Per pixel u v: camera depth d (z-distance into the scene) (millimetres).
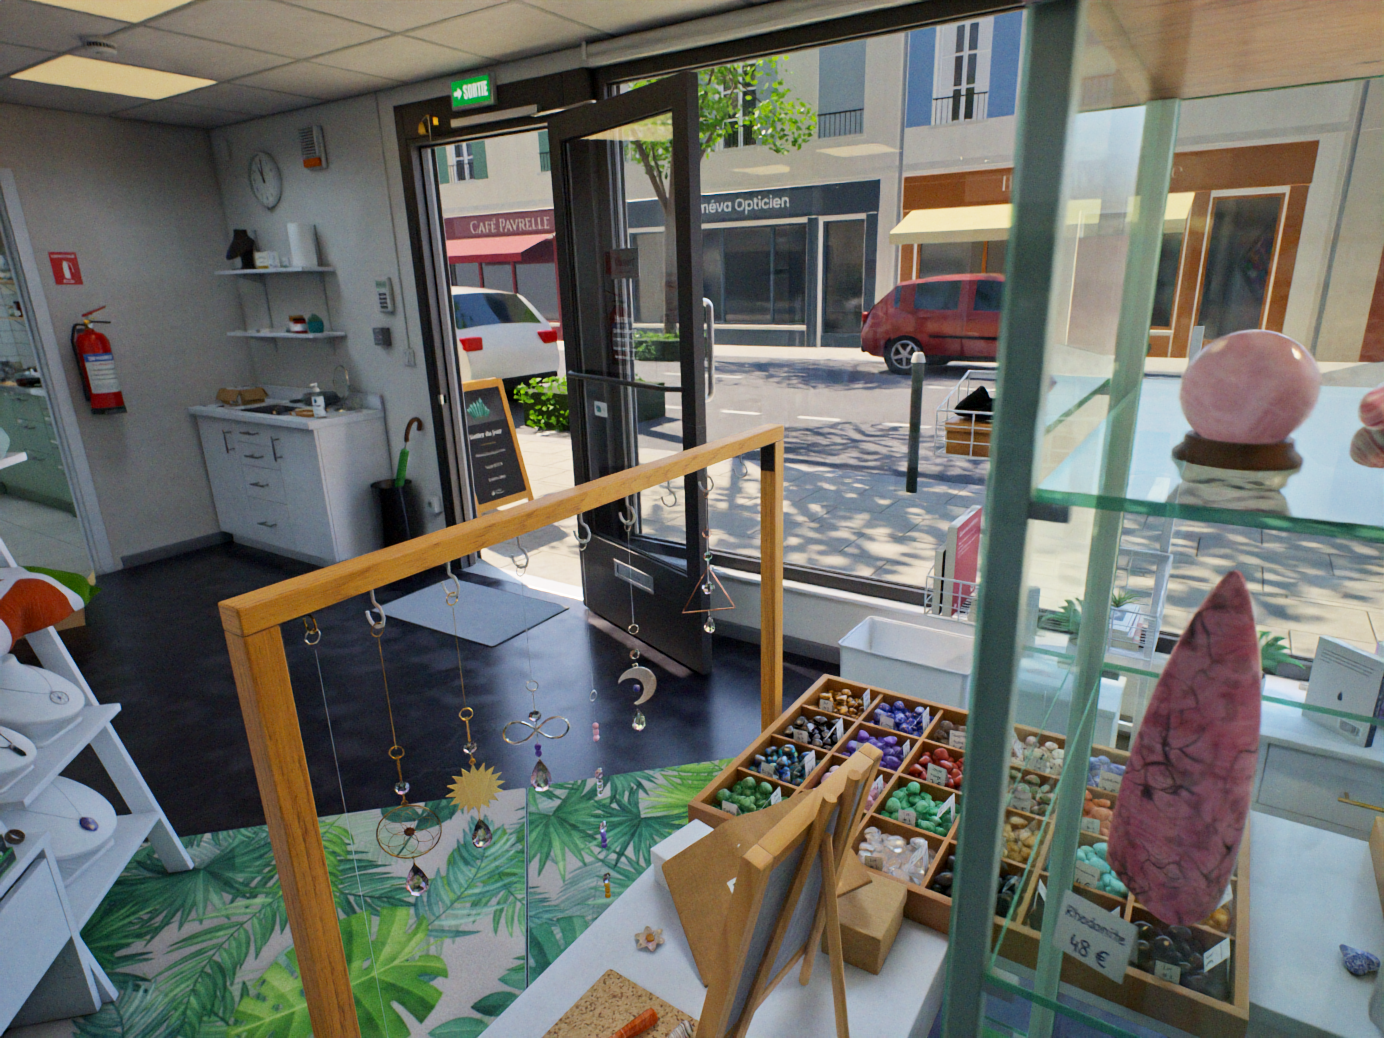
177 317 4608
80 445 4295
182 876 2149
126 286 4377
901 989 838
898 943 896
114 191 4269
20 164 3932
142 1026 1712
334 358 4532
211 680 3231
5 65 3225
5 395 5667
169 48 3050
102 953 1904
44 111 3980
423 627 3681
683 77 2538
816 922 778
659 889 983
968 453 2274
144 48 3042
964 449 2277
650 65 3047
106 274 4292
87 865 1897
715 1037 686
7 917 1497
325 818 2369
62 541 5089
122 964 1872
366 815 2379
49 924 1614
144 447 4562
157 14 2673
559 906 2015
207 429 4678
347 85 3672
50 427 5384
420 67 3397
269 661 582
